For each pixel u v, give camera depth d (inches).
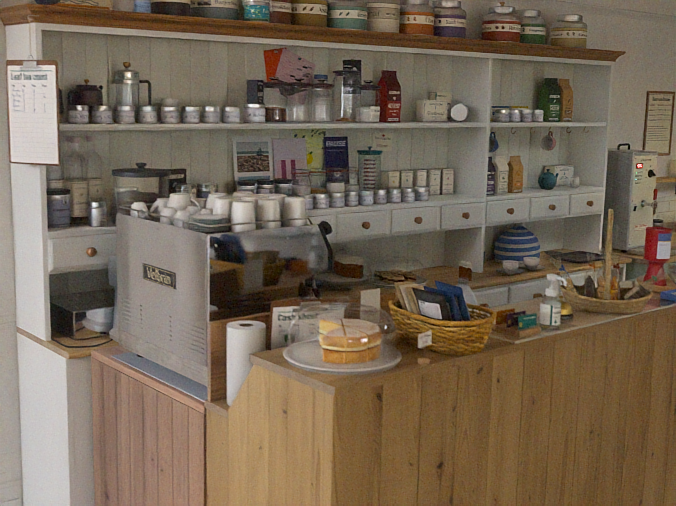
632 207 219.34
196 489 110.01
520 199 196.74
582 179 220.09
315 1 157.12
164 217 113.55
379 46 165.95
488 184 193.15
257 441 99.03
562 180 216.72
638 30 235.20
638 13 232.36
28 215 133.78
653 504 131.05
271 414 96.55
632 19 232.88
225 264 107.79
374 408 92.72
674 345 128.64
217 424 104.99
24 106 126.30
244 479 101.68
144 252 117.78
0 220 137.77
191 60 153.63
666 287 132.66
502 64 202.91
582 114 218.46
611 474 122.83
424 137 190.74
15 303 141.01
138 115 140.32
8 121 128.03
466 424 102.24
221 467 105.16
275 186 162.40
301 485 93.60
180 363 113.37
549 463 113.40
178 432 112.12
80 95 137.02
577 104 219.27
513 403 107.13
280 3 152.10
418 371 95.17
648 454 128.24
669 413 130.37
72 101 137.89
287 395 94.11
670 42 245.26
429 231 180.79
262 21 147.92
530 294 191.69
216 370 105.80
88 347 130.43
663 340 126.57
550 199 203.01
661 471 131.20
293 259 114.12
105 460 128.72
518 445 108.87
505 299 186.70
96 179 142.13
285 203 115.57
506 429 106.97
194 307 109.54
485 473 105.61
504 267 190.89
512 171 197.91
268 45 162.99
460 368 100.28
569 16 202.32
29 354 138.32
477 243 191.94
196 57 154.15
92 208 136.14
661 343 126.34
